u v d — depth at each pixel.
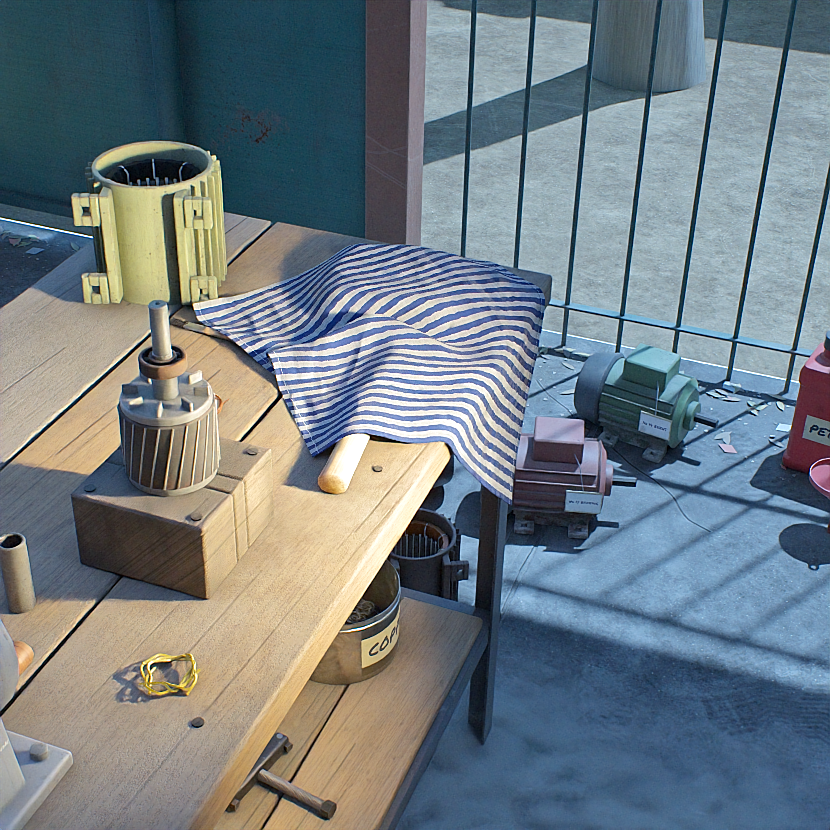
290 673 1.108
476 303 1.585
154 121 3.199
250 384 1.470
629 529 2.537
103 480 1.188
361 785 1.677
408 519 1.328
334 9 2.886
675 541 2.510
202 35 3.034
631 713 2.146
